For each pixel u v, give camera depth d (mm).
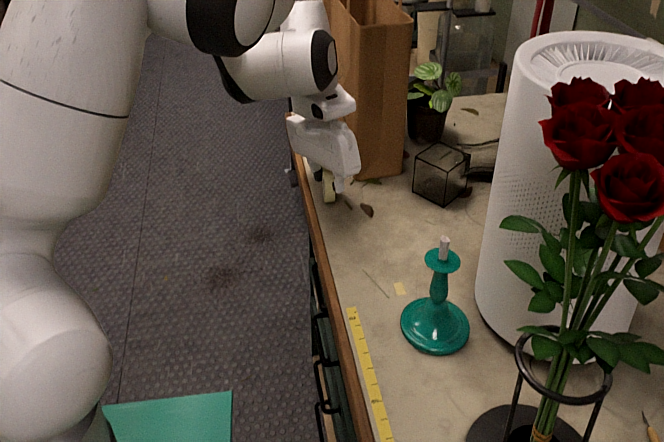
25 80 438
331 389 1463
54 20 436
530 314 782
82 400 459
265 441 1733
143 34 490
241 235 2493
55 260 2358
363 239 1033
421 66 1288
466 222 1077
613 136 453
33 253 529
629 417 756
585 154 439
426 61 1861
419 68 1284
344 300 913
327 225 1064
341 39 1145
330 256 996
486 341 852
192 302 2178
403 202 1125
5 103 443
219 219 2581
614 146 441
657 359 506
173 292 2219
